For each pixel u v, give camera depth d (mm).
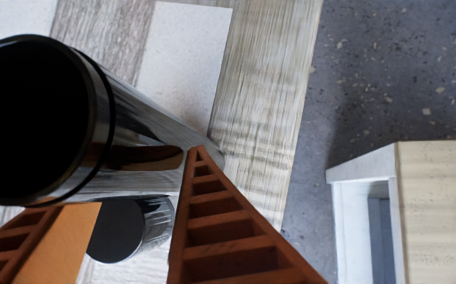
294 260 53
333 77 959
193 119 175
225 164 170
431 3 935
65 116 88
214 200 74
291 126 167
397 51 936
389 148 366
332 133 940
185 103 177
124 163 66
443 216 321
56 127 86
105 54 189
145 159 74
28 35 58
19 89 71
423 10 937
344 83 951
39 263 73
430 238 321
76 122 93
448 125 889
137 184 78
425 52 922
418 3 942
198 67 178
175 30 183
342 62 959
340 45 961
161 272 168
